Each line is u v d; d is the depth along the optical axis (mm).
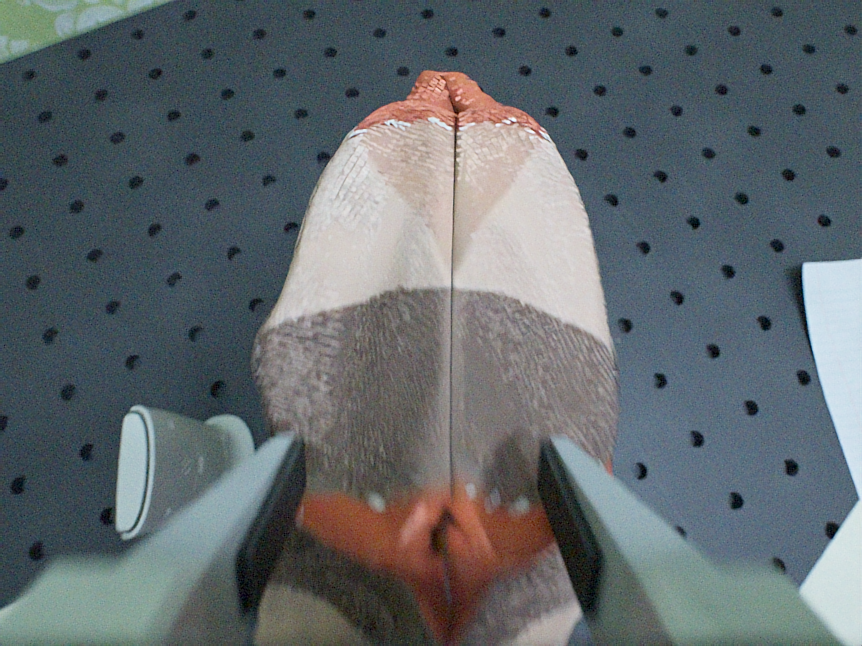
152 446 234
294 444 95
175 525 66
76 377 375
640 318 393
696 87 452
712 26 471
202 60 453
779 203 422
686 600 51
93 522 349
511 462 107
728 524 354
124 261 400
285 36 461
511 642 134
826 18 475
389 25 466
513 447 110
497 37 479
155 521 240
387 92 446
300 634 148
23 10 421
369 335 131
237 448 344
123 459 237
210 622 60
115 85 445
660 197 422
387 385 119
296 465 92
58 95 441
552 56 459
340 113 440
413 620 103
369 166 164
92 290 394
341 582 120
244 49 457
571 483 84
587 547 70
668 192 423
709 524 354
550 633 142
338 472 110
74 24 449
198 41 458
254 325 388
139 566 54
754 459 366
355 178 160
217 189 419
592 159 431
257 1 471
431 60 456
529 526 90
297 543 117
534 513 98
